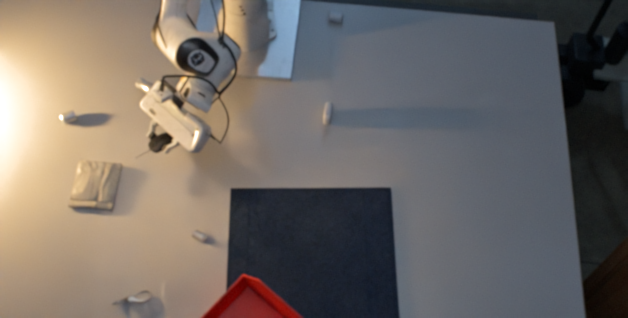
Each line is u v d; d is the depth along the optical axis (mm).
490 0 3276
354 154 2002
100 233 1867
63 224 1876
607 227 2730
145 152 1796
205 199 1923
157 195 1925
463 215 1918
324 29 2217
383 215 1908
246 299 1774
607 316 2154
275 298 1678
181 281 1809
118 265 1825
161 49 1739
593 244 2694
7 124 2022
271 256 1843
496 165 1996
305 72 2135
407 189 1952
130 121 2037
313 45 2185
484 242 1881
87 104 2061
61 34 2184
